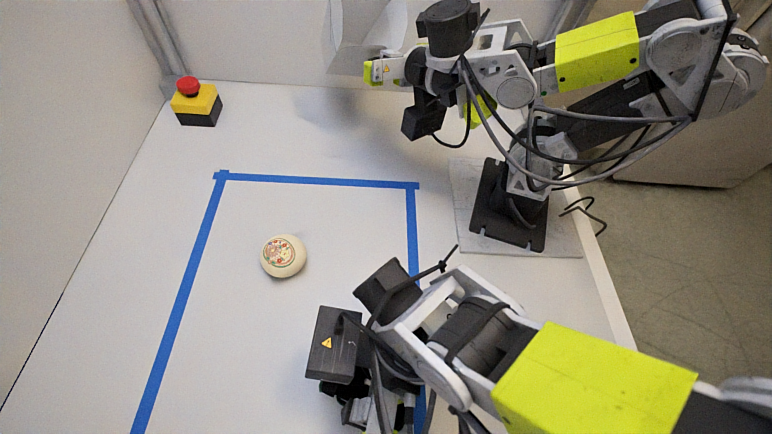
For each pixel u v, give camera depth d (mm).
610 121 401
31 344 458
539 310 534
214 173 637
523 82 402
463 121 758
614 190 1628
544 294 549
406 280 302
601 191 1619
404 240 586
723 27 310
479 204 615
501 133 745
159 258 540
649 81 406
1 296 417
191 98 663
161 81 711
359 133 717
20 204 435
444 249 582
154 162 642
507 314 249
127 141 624
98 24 547
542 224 600
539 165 494
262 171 647
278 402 445
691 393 161
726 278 1409
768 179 1733
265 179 637
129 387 443
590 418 167
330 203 618
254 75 769
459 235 588
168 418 428
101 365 455
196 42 707
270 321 499
